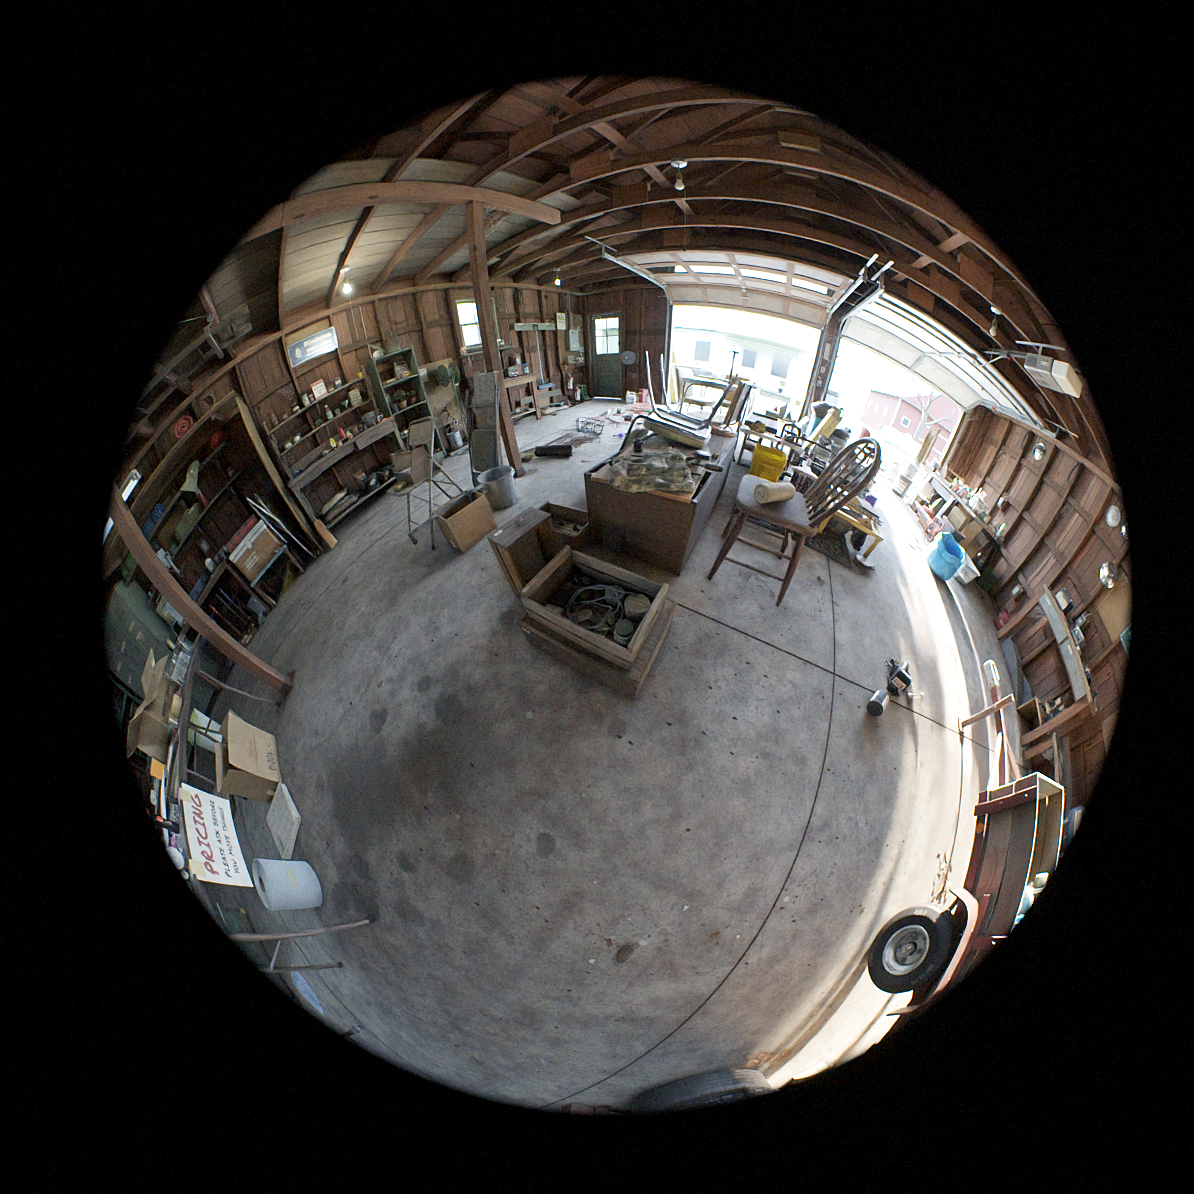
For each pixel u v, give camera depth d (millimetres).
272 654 842
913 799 416
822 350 2152
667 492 929
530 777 699
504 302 2242
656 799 658
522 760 734
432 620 1102
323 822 370
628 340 3713
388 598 1199
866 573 1288
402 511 1895
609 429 3012
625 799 661
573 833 587
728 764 713
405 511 1885
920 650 876
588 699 882
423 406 2212
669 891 452
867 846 381
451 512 1432
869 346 1555
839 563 1344
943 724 566
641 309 3085
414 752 701
